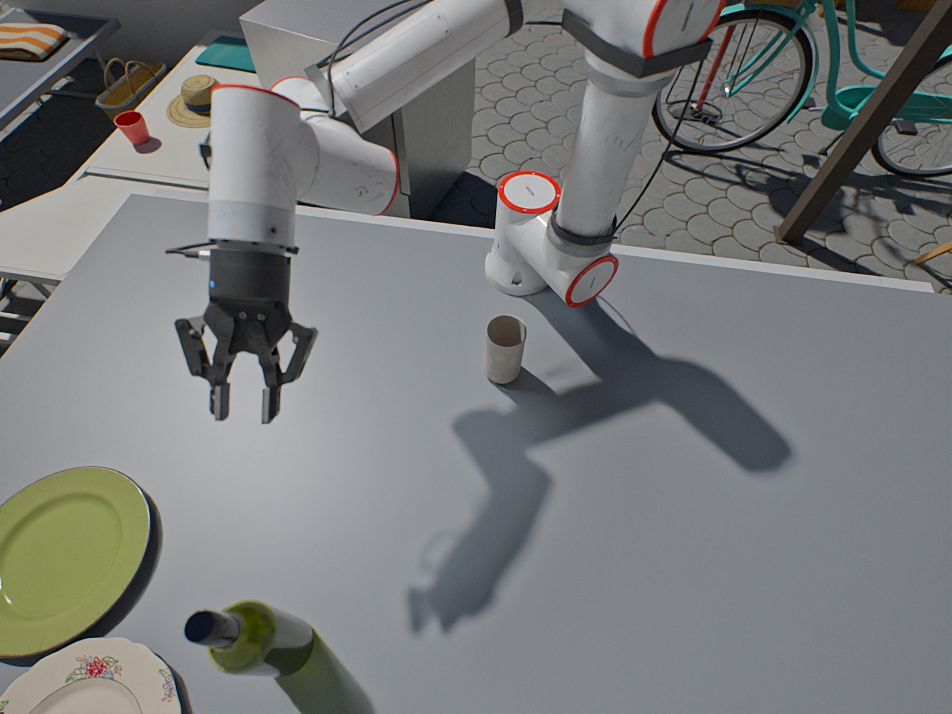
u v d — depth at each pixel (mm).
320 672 701
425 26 588
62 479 822
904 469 874
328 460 869
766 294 1085
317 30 1671
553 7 646
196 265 1109
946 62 2132
